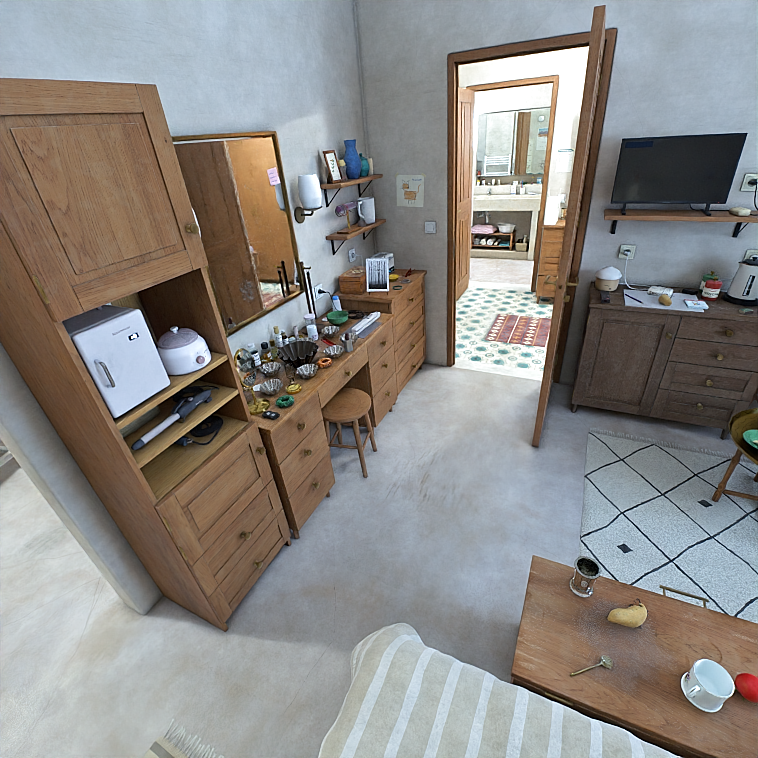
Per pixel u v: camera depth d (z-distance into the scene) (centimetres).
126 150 98.6
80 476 141.6
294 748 131.5
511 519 204.1
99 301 99.0
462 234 447.9
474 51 225.4
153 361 118.6
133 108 98.0
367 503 221.5
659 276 241.9
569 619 118.2
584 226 246.3
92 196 93.5
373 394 249.9
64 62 116.0
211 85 162.4
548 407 282.0
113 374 108.3
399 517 211.4
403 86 250.4
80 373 99.7
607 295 231.7
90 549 152.5
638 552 180.8
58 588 190.1
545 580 129.3
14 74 106.1
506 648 152.8
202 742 134.6
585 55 351.0
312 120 223.4
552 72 367.5
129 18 129.7
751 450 174.2
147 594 175.4
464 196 430.4
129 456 115.5
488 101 545.1
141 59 135.8
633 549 182.4
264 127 192.5
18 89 77.2
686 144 196.6
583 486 218.3
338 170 239.8
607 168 226.3
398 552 193.5
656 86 199.5
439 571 183.1
